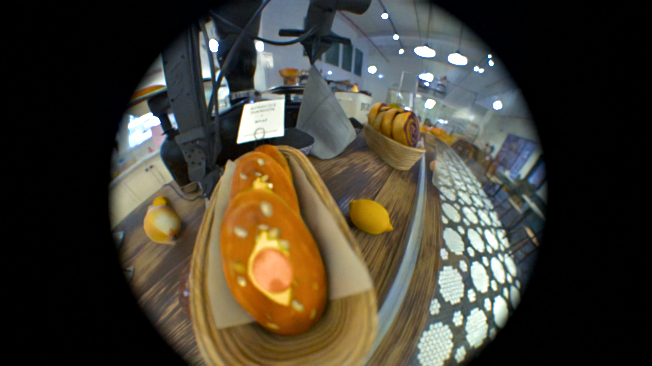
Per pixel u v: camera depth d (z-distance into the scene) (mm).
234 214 67
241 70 196
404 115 237
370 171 307
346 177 280
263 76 1396
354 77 2972
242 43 137
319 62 1887
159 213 91
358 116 734
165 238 95
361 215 152
